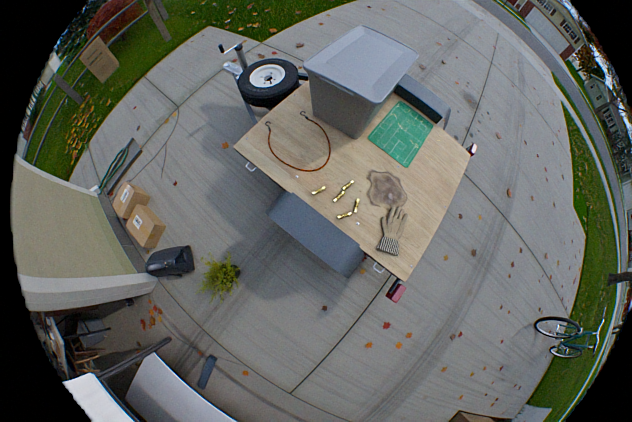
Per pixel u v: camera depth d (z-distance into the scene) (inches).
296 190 38.51
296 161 39.76
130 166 50.34
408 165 41.76
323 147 40.92
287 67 42.88
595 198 74.77
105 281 25.50
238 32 67.57
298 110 42.48
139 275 38.34
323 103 35.80
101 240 32.23
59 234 17.43
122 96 55.67
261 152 39.57
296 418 39.04
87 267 22.38
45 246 11.35
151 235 42.92
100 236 32.66
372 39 31.35
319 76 27.93
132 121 54.13
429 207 40.27
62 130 48.20
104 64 47.93
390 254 37.46
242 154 39.16
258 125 40.87
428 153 43.17
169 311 42.88
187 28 66.18
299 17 71.60
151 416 24.06
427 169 42.19
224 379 40.19
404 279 36.63
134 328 39.22
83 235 26.14
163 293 43.81
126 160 50.32
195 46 64.84
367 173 40.53
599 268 60.08
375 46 30.80
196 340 42.08
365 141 42.13
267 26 66.83
